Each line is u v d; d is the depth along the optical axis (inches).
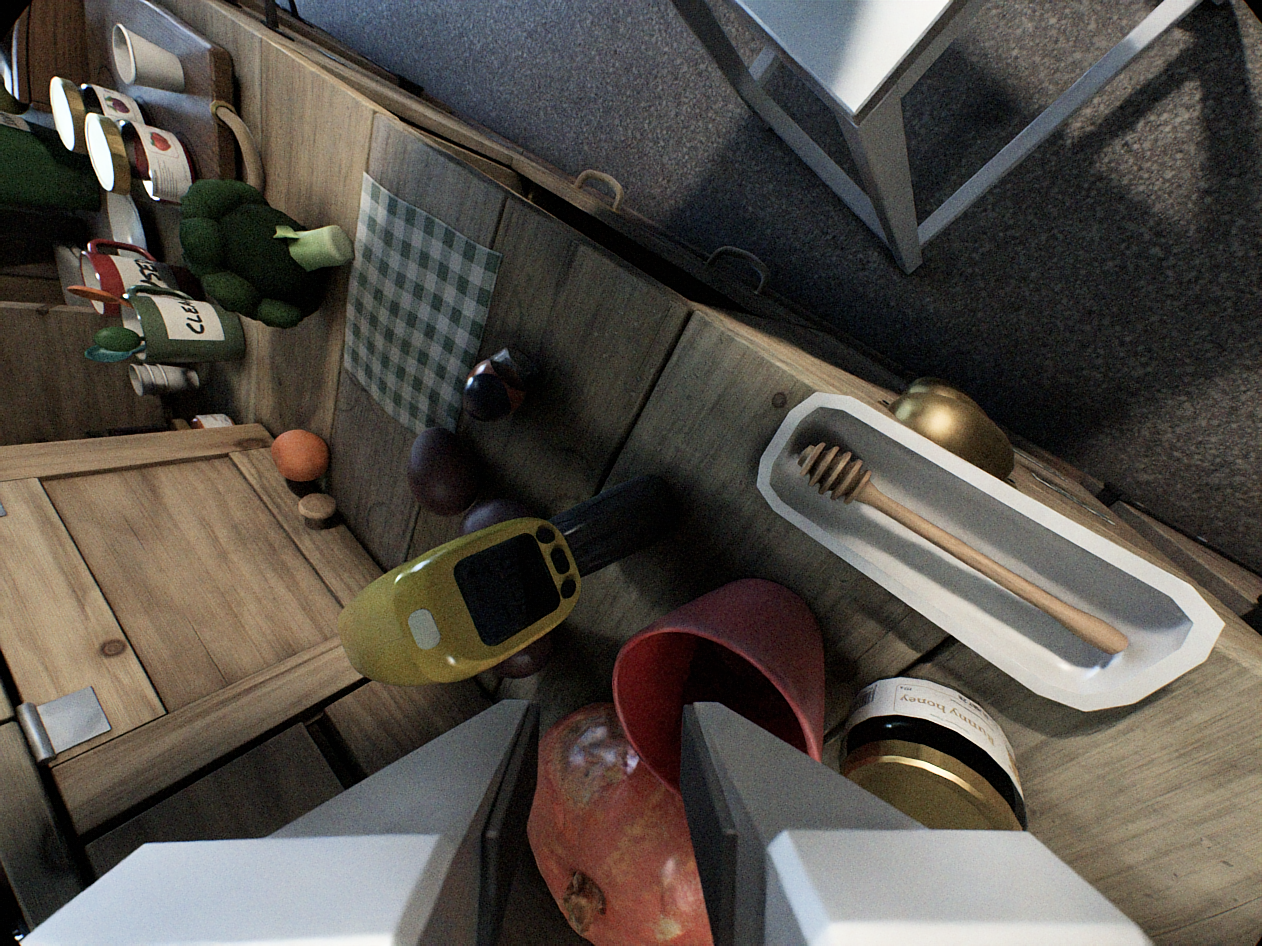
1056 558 8.28
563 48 37.92
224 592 18.22
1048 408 26.55
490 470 16.28
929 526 8.72
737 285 26.85
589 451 13.68
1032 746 9.19
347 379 20.19
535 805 12.67
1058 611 8.02
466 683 19.26
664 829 10.79
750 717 11.04
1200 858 8.21
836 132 29.13
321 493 22.02
